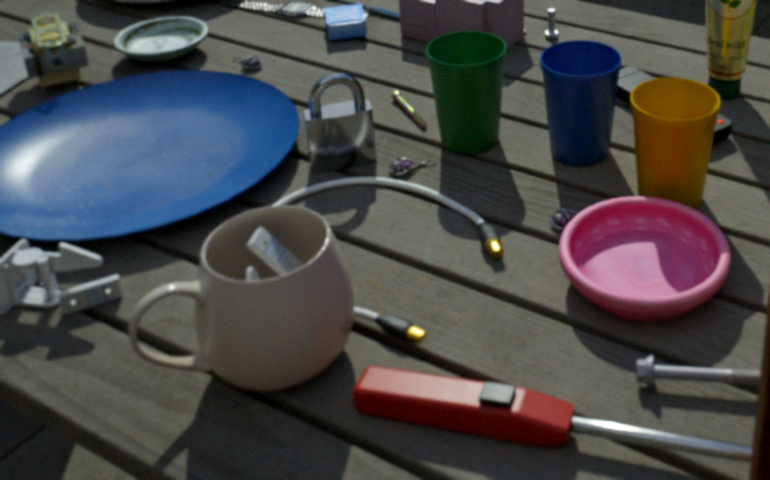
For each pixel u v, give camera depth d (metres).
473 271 0.701
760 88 0.970
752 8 0.912
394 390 0.567
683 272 0.687
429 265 0.709
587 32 1.097
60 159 0.837
